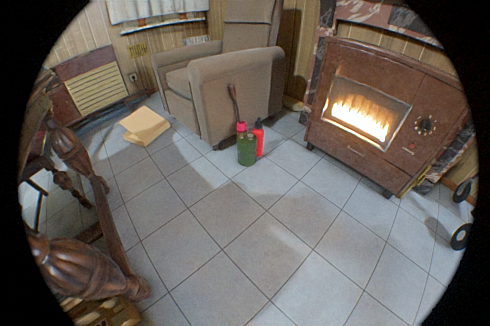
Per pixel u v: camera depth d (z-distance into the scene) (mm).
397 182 798
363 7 668
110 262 400
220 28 1888
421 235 733
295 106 1588
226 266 702
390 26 632
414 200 899
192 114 1060
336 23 846
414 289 554
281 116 1564
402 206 875
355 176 1052
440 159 753
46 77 437
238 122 1063
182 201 934
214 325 536
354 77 717
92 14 1092
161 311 557
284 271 683
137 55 1680
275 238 790
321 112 966
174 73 1157
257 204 923
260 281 657
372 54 597
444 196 901
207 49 1321
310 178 1045
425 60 624
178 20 1630
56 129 577
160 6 1379
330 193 964
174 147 1263
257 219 861
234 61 866
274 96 1286
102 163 1156
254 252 746
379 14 634
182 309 570
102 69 1237
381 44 757
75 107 1218
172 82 1147
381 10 614
